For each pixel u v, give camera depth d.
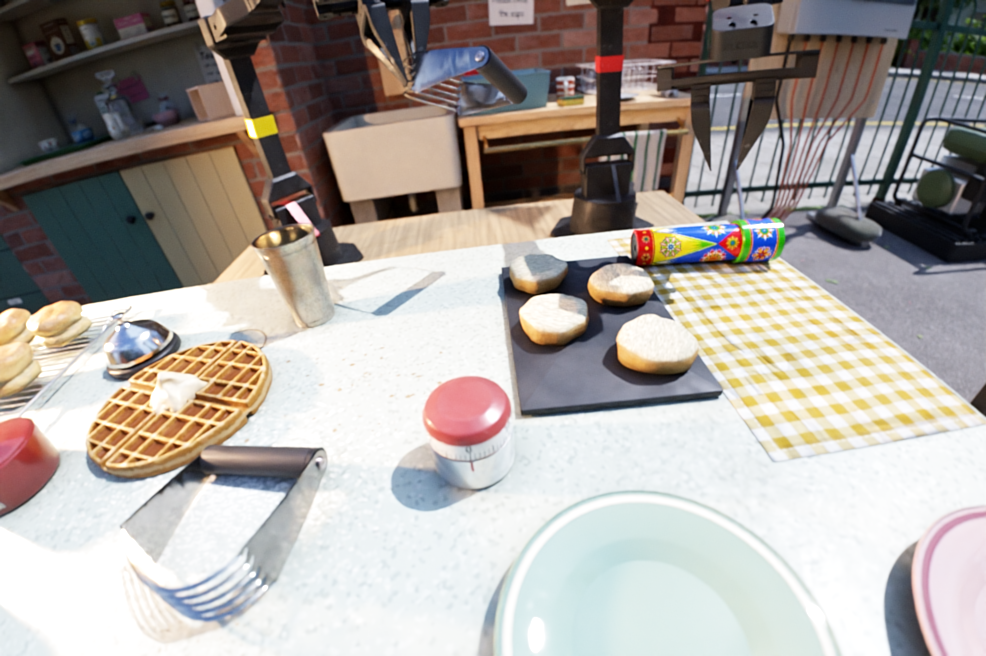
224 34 0.540
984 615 0.179
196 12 1.532
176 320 0.533
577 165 2.234
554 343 0.381
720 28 0.296
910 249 2.000
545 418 0.332
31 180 1.394
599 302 0.442
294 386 0.396
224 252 1.750
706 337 0.390
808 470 0.268
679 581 0.219
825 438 0.285
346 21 1.747
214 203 1.614
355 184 1.659
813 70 0.344
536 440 0.315
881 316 1.576
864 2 1.458
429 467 0.305
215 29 0.537
